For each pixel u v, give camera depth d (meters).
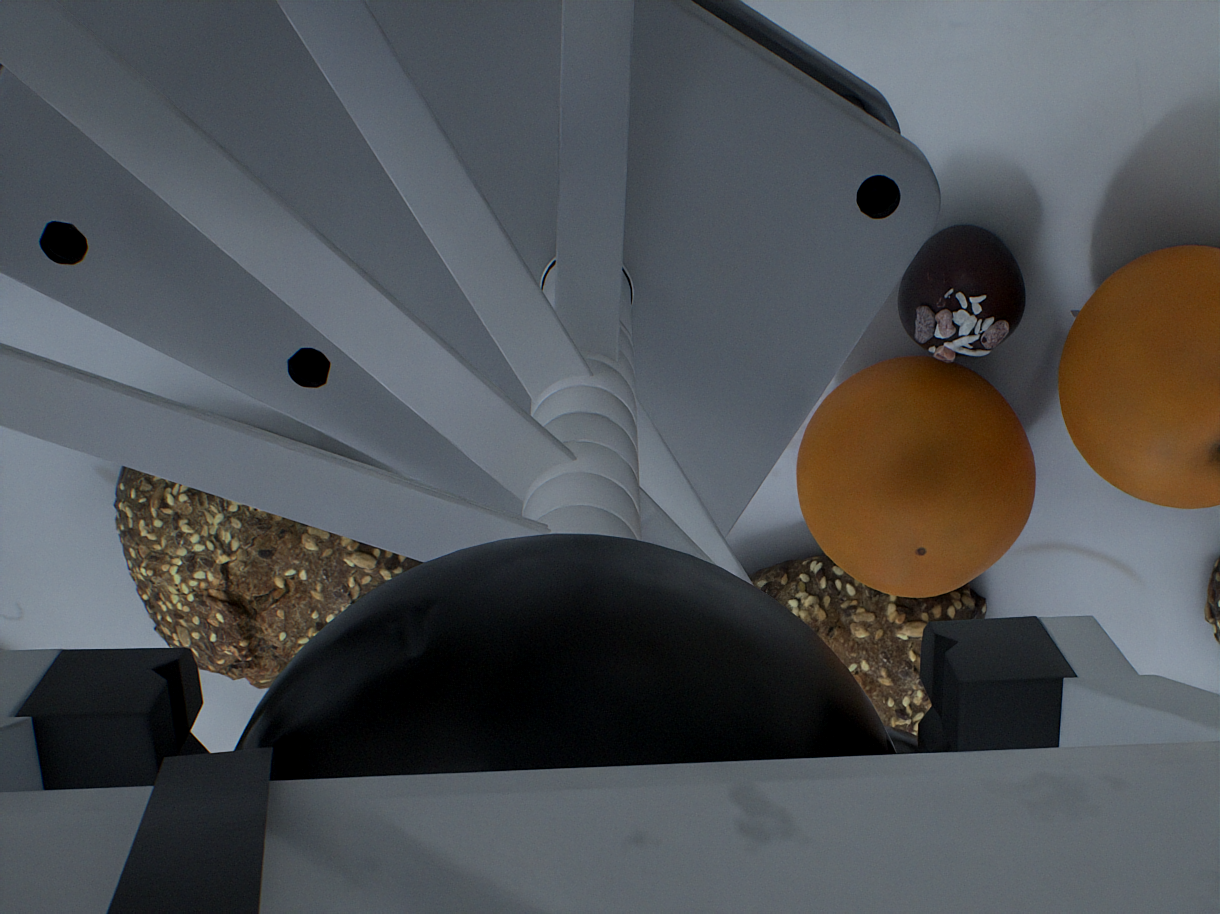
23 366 0.178
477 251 0.227
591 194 0.233
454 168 0.220
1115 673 0.144
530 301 0.233
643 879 0.093
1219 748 0.110
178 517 0.616
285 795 0.102
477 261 0.228
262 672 0.655
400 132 0.215
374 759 0.137
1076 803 0.102
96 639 0.719
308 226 0.194
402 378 0.208
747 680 0.144
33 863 0.093
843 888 0.092
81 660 0.144
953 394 0.519
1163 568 0.598
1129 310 0.481
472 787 0.103
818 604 0.602
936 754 0.109
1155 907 0.091
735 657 0.145
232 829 0.088
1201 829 0.099
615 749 0.136
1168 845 0.097
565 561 0.149
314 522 0.197
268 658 0.651
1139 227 0.512
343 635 0.148
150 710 0.136
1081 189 0.507
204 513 0.615
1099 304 0.491
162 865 0.081
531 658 0.139
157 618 0.653
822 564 0.606
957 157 0.507
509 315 0.234
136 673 0.142
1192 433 0.478
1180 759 0.108
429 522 0.201
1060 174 0.505
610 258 0.240
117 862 0.094
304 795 0.102
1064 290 0.531
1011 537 0.538
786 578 0.609
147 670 0.143
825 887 0.093
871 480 0.516
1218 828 0.099
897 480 0.514
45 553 0.688
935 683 0.155
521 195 0.280
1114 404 0.483
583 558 0.150
